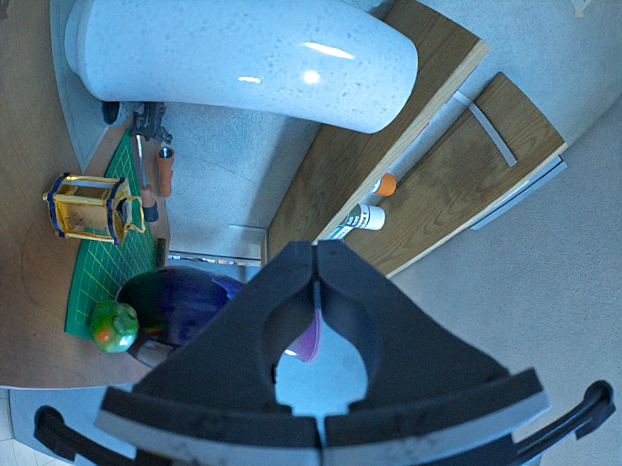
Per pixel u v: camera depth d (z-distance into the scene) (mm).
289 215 742
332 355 1140
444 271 1281
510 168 444
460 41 214
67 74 120
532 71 420
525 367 739
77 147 179
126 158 331
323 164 553
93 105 187
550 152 350
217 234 988
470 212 546
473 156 541
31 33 54
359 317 69
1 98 54
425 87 275
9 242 92
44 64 85
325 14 142
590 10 184
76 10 80
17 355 84
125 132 304
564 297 653
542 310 736
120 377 323
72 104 146
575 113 507
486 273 1034
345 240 1096
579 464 291
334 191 490
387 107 201
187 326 322
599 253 532
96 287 261
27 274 115
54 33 77
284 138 621
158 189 616
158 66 132
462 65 220
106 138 246
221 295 375
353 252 87
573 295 616
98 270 268
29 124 94
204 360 51
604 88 376
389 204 846
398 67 177
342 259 84
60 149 148
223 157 649
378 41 164
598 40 246
